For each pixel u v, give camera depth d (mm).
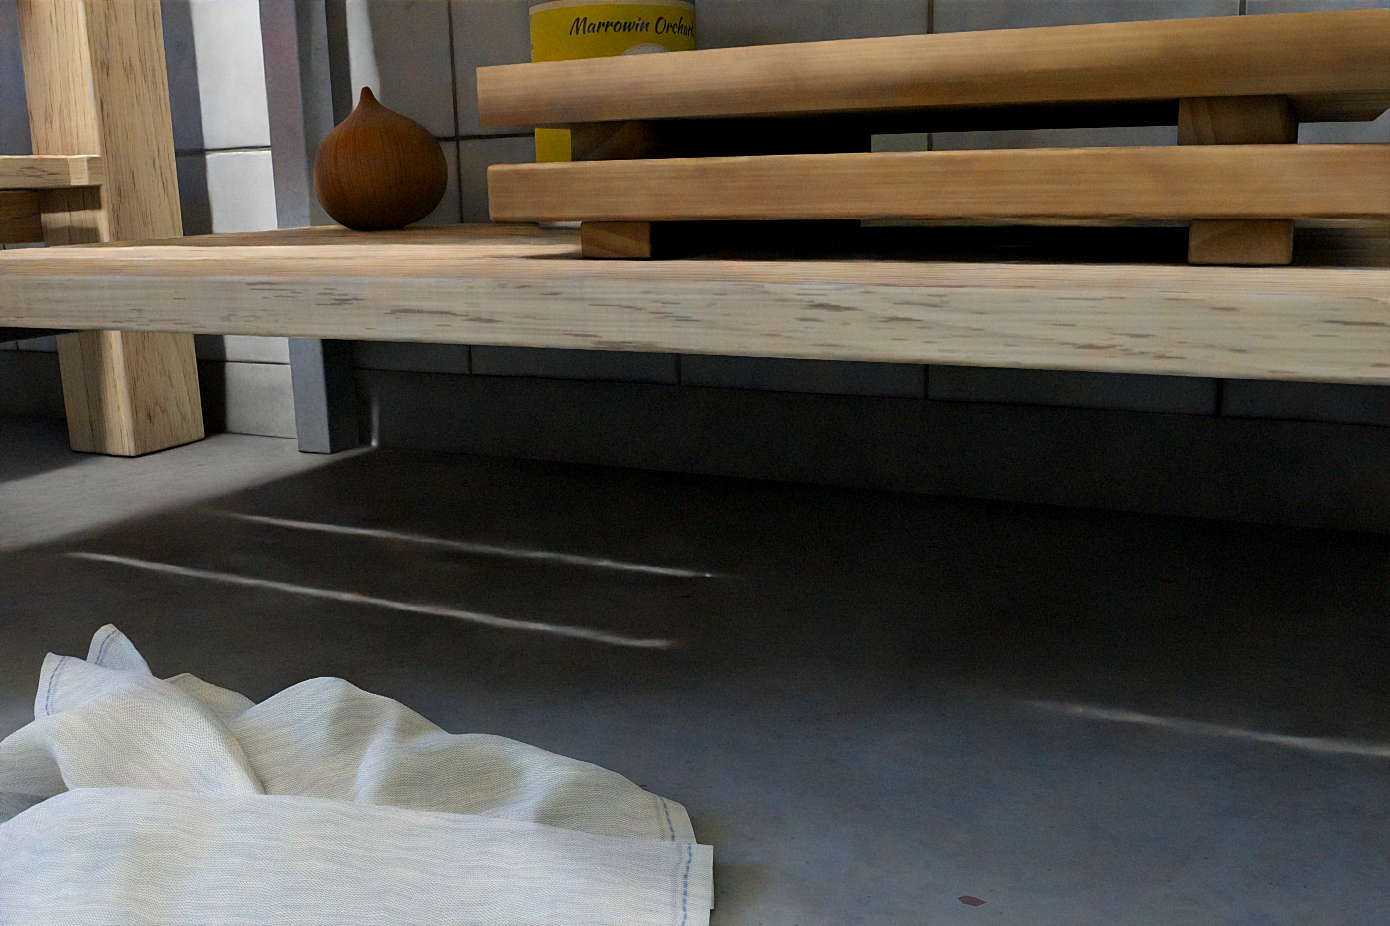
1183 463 633
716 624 500
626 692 436
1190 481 632
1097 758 377
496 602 532
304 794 343
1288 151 296
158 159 830
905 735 397
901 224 595
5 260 497
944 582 544
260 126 848
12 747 336
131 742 338
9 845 322
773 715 414
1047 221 598
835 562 576
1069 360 266
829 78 339
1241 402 617
